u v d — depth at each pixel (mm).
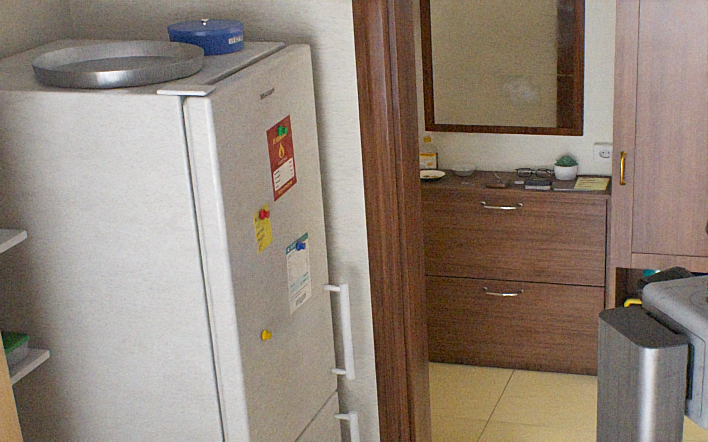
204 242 2782
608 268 4672
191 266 2814
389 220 3410
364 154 3354
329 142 3377
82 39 3455
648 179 4400
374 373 3649
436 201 4753
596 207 4584
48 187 2832
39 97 2739
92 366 3015
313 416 3392
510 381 4893
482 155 4892
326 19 3233
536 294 4801
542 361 4916
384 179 3363
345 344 3438
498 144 4855
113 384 3020
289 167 3080
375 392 3676
